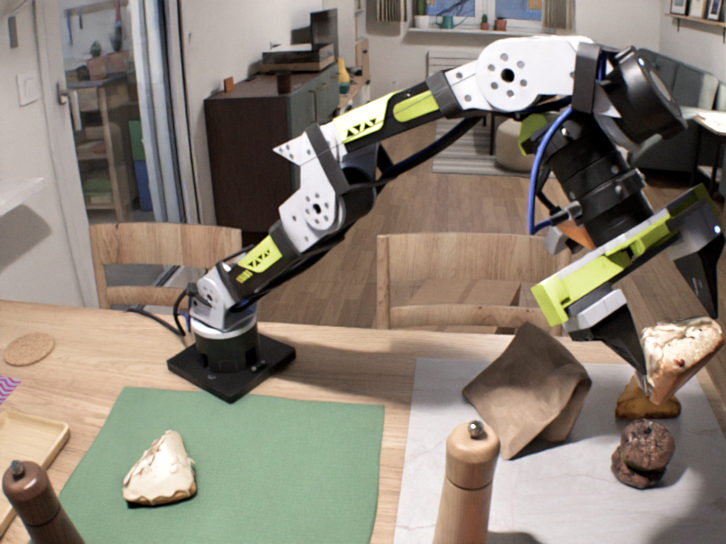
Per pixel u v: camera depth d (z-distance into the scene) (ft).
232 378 2.670
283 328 3.154
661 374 1.230
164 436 2.144
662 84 1.278
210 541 1.878
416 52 18.870
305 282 8.826
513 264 3.810
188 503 2.038
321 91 10.414
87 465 2.181
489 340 3.001
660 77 1.307
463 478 1.583
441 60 18.642
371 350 2.955
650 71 1.253
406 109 1.595
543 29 17.924
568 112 1.311
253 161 8.894
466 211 11.264
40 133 4.806
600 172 1.349
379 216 11.109
